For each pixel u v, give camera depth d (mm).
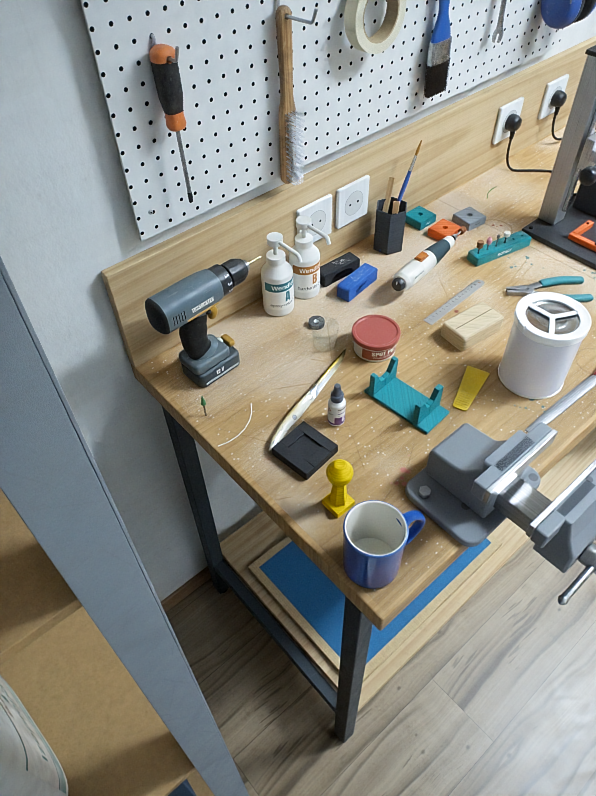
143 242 978
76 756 621
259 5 854
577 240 1271
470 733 1501
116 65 770
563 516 733
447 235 1292
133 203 898
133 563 321
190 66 837
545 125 1568
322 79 1002
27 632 301
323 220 1187
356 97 1075
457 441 876
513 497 825
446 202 1411
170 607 1719
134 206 902
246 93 920
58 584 317
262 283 1129
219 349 1039
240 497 1654
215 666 1621
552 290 1198
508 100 1393
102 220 908
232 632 1678
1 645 297
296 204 1126
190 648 1653
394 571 788
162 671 422
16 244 841
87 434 1137
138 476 1308
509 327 1132
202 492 1370
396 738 1499
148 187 900
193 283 930
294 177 1036
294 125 960
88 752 623
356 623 935
